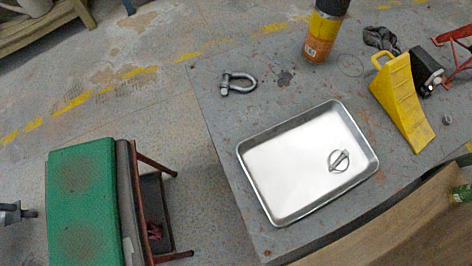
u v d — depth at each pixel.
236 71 0.531
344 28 0.575
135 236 0.473
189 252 0.815
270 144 0.459
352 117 0.476
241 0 1.372
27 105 1.182
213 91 0.514
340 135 0.458
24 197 0.959
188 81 1.152
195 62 0.547
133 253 0.457
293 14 1.306
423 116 0.451
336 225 0.398
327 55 0.508
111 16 1.410
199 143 1.028
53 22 1.166
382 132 0.460
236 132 0.476
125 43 1.288
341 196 0.417
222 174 0.972
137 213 0.505
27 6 1.074
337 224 0.399
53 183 0.491
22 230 0.894
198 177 0.972
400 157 0.436
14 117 1.157
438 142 0.442
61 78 1.233
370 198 0.411
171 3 1.402
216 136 0.475
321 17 0.407
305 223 0.404
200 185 0.959
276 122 0.480
